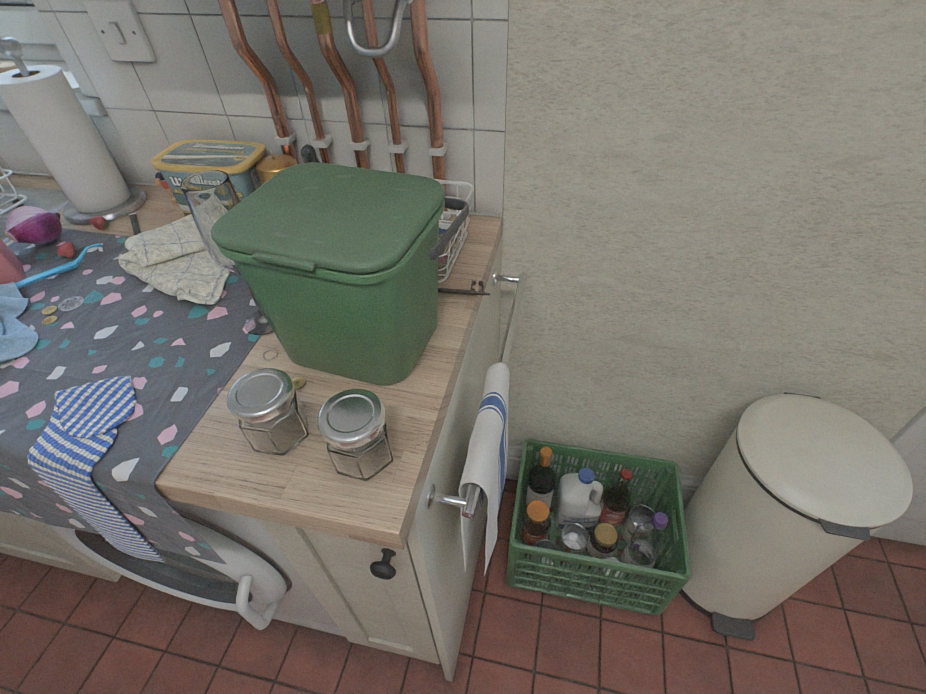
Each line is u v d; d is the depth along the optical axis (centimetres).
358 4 70.2
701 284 91.2
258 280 52.5
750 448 91.8
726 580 109.9
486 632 122.5
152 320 71.2
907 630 120.3
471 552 116.8
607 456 127.9
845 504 82.6
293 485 51.7
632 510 133.2
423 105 78.3
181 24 77.6
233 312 72.0
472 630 122.9
